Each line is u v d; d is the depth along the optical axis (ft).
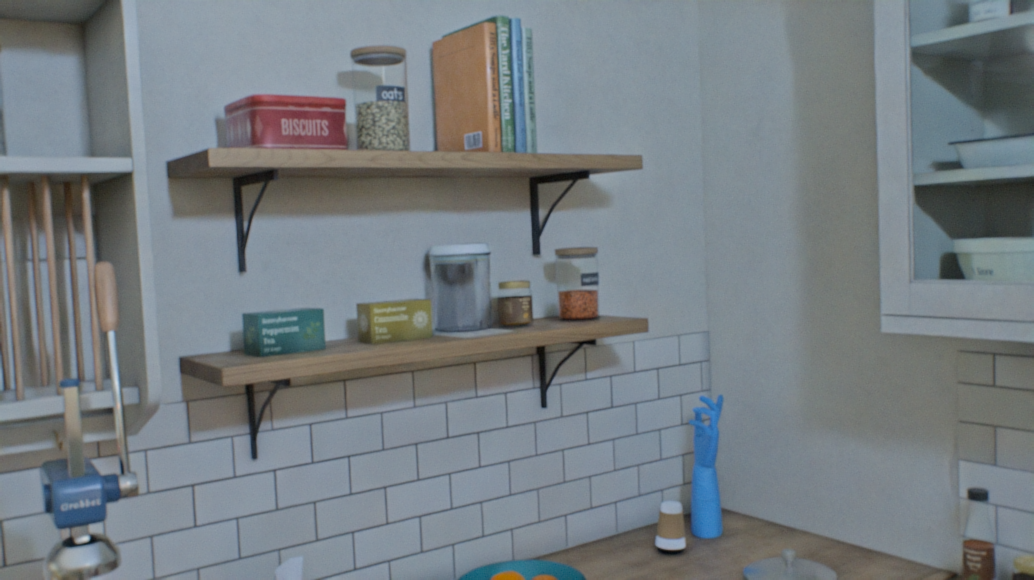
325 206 6.010
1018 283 4.803
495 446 6.763
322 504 6.012
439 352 5.618
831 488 7.107
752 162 7.501
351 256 6.120
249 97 5.082
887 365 6.653
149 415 4.720
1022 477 5.908
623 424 7.455
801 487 7.332
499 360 6.765
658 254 7.669
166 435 5.451
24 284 5.040
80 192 5.187
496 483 6.773
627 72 7.435
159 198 5.427
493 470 6.755
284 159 5.044
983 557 5.836
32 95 5.041
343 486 6.091
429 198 6.441
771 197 7.373
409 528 6.377
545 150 6.994
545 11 6.965
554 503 7.079
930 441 6.428
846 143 6.797
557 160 6.089
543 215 6.997
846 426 6.962
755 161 7.476
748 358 7.673
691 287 7.892
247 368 4.954
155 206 5.415
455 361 6.589
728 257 7.771
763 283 7.496
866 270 6.737
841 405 6.985
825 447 7.125
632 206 7.496
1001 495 6.024
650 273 7.623
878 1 5.312
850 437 6.941
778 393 7.450
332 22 6.009
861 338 6.808
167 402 5.478
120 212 4.755
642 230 7.563
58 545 3.818
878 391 6.726
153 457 5.411
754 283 7.569
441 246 6.125
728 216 7.741
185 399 5.536
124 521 5.330
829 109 6.893
